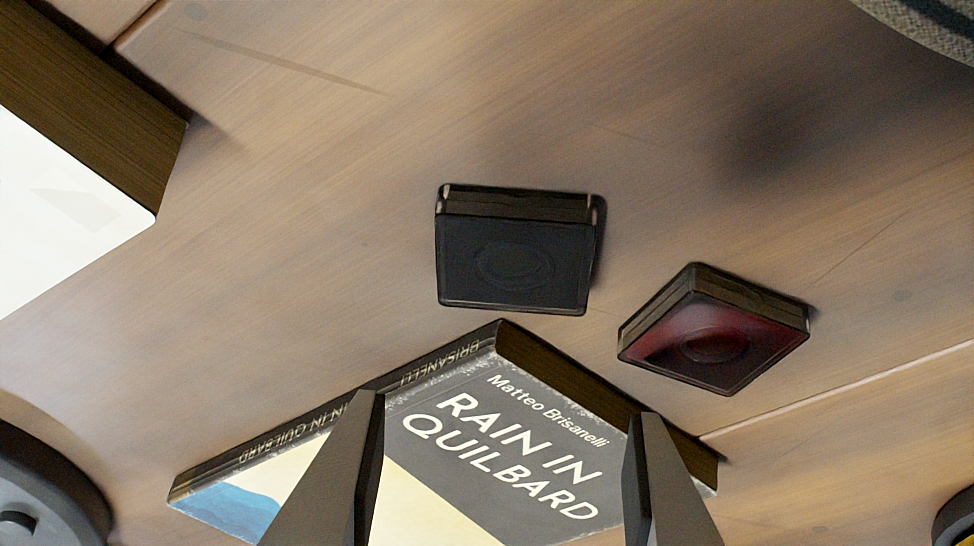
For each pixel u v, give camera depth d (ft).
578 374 1.168
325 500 0.667
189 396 1.298
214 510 1.440
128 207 0.866
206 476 1.397
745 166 0.916
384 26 0.834
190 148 0.959
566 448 1.219
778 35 0.804
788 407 1.204
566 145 0.917
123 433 1.390
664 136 0.898
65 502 1.464
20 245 0.922
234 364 1.231
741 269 1.022
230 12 0.834
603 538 1.496
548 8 0.807
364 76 0.876
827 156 0.897
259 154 0.958
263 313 1.147
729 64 0.831
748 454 1.286
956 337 1.073
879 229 0.960
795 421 1.221
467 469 1.279
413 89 0.883
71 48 0.859
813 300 1.048
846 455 1.271
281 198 1.001
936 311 1.043
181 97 0.910
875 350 1.102
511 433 1.205
